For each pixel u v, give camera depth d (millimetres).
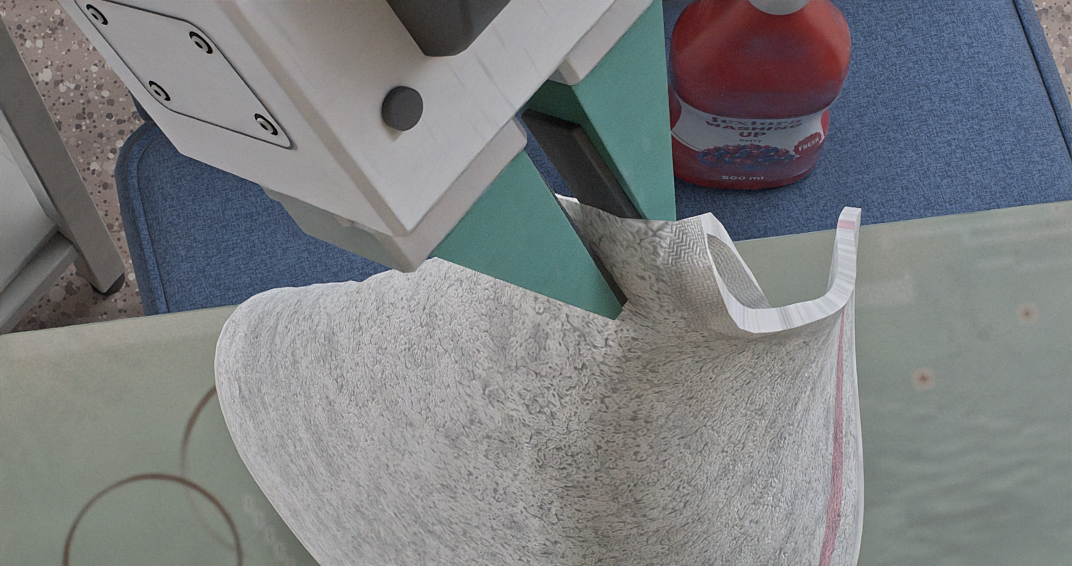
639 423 440
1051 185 1171
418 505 525
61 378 847
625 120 384
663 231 385
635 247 387
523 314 426
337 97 322
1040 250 867
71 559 829
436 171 336
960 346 857
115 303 1622
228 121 346
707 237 389
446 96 334
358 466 544
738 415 462
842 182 1161
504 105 341
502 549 509
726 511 497
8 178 1488
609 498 467
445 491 503
